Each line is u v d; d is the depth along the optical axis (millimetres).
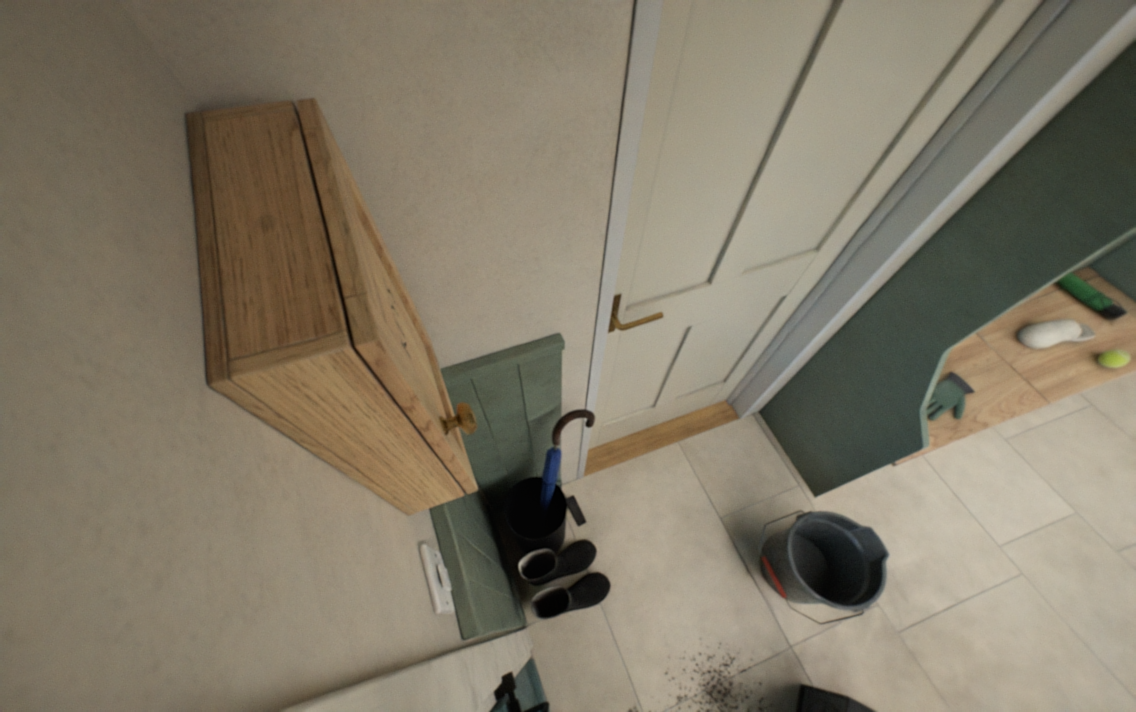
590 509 1872
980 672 1657
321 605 289
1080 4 765
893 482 1972
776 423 2006
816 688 1511
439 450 434
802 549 1819
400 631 409
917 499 1941
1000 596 1777
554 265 710
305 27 369
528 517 1836
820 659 1651
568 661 1618
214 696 186
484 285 690
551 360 941
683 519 1866
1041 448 2072
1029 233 977
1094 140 860
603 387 1461
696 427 2063
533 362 920
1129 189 842
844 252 1262
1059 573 1826
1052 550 1866
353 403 314
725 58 656
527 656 1457
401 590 450
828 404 1668
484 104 465
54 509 151
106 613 156
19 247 175
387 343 289
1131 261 1841
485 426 1099
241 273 286
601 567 1768
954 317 1161
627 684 1592
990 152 912
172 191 293
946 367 1696
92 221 215
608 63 477
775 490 1937
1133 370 1712
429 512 709
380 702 288
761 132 800
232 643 204
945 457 2036
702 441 2032
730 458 1998
